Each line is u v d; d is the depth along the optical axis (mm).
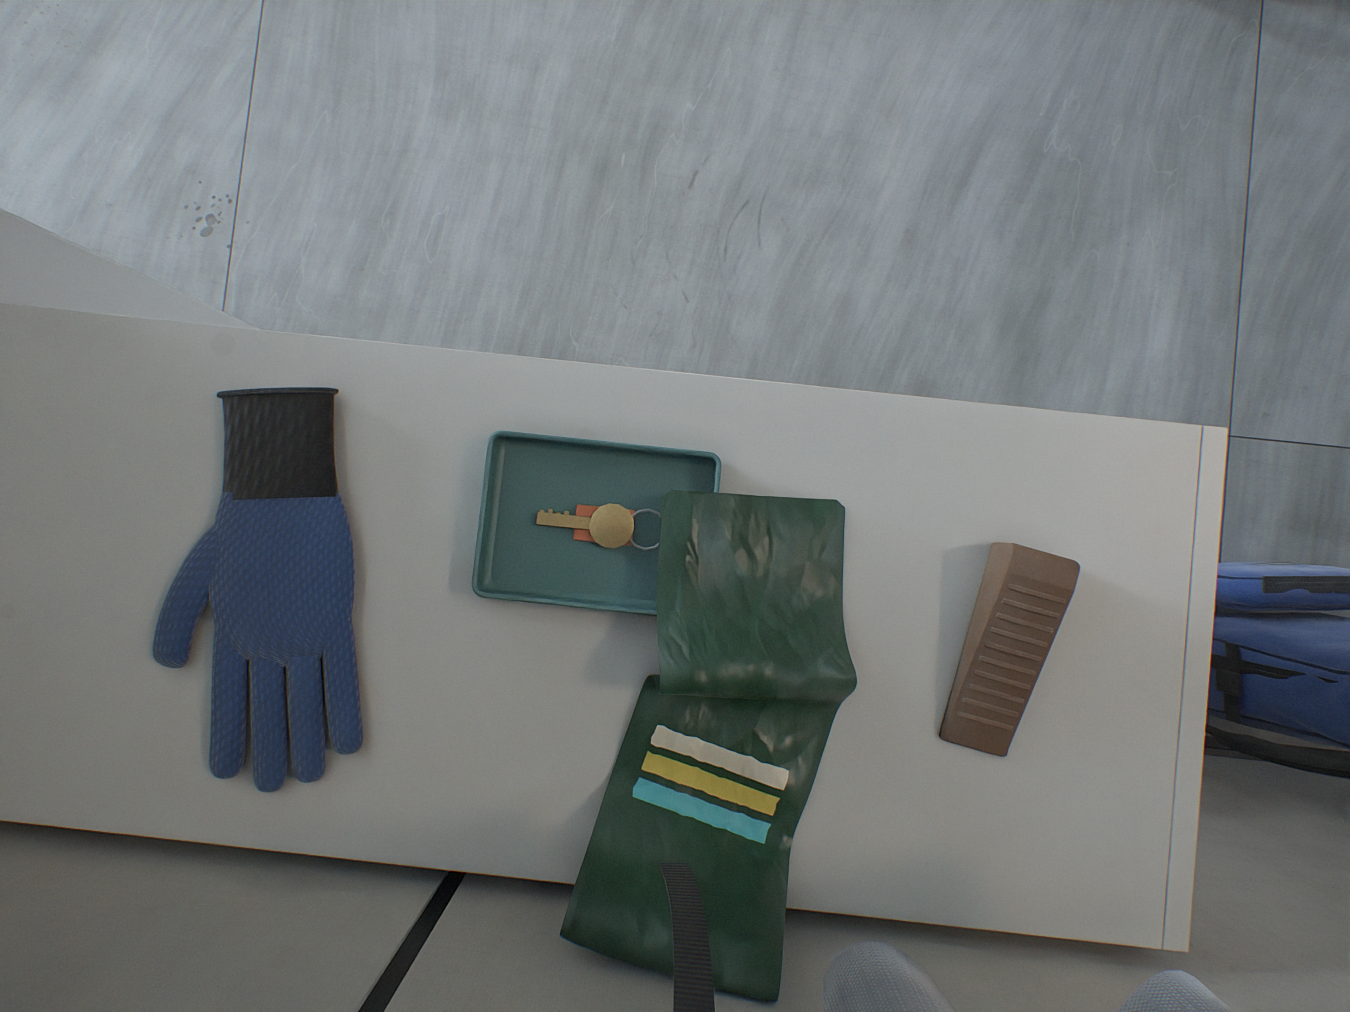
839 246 1049
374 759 432
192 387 442
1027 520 434
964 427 437
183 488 439
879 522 435
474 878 450
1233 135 1051
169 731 434
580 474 434
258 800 432
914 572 434
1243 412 1035
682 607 407
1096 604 432
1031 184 1051
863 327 1044
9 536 439
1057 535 434
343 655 423
